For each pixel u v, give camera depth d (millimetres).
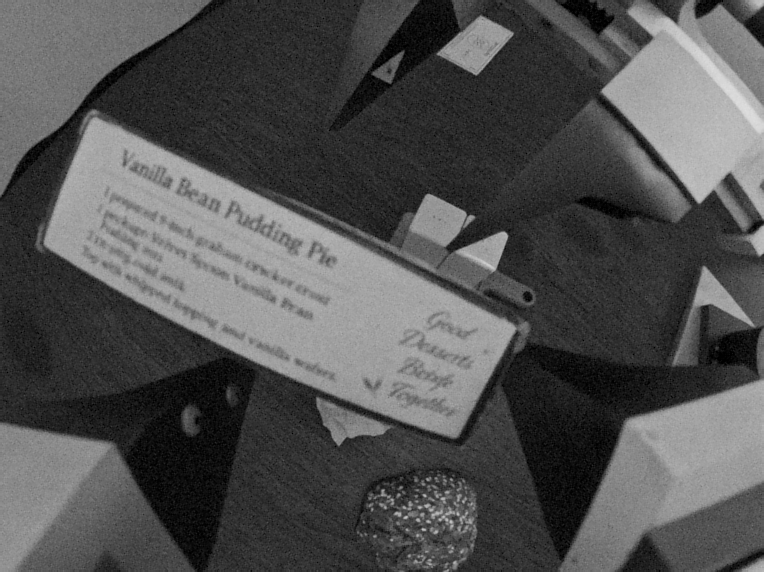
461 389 77
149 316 324
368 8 90
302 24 448
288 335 68
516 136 423
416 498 276
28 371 290
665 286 391
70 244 57
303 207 70
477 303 74
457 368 76
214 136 384
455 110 423
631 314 375
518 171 408
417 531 259
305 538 285
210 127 387
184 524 50
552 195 86
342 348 70
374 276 69
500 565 291
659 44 62
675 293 390
